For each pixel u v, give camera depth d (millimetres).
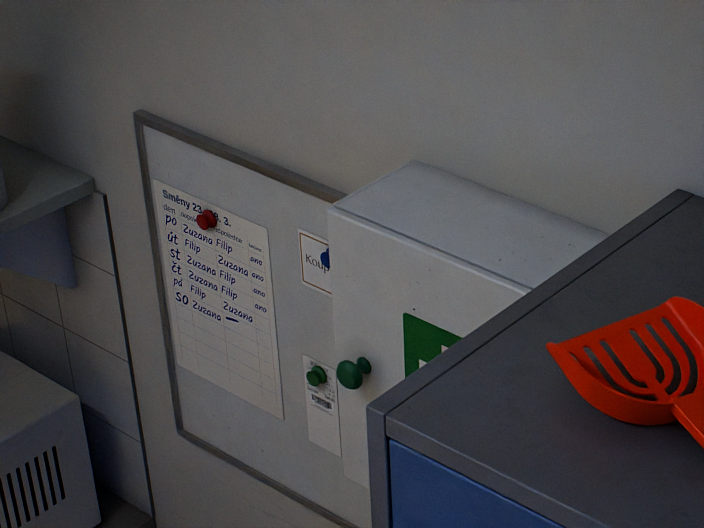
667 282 1313
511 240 1527
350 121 1712
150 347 2194
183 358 2130
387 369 1631
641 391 1157
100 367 2298
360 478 1752
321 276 1851
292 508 2143
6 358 2314
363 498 2004
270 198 1849
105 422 2363
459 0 1530
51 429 2216
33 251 2147
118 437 2358
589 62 1461
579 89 1483
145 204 2016
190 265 2018
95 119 2028
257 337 1993
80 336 2295
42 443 2211
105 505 2425
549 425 1141
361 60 1658
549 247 1516
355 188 1757
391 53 1624
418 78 1615
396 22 1599
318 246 1829
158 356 2191
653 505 1065
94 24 1936
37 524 2259
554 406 1161
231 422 2126
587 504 1065
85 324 2270
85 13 1938
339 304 1634
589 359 1168
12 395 2235
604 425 1142
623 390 1179
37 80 2075
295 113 1766
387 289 1572
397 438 1152
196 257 2001
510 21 1500
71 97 2041
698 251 1357
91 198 2108
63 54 2009
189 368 2131
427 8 1563
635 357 1178
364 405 1685
